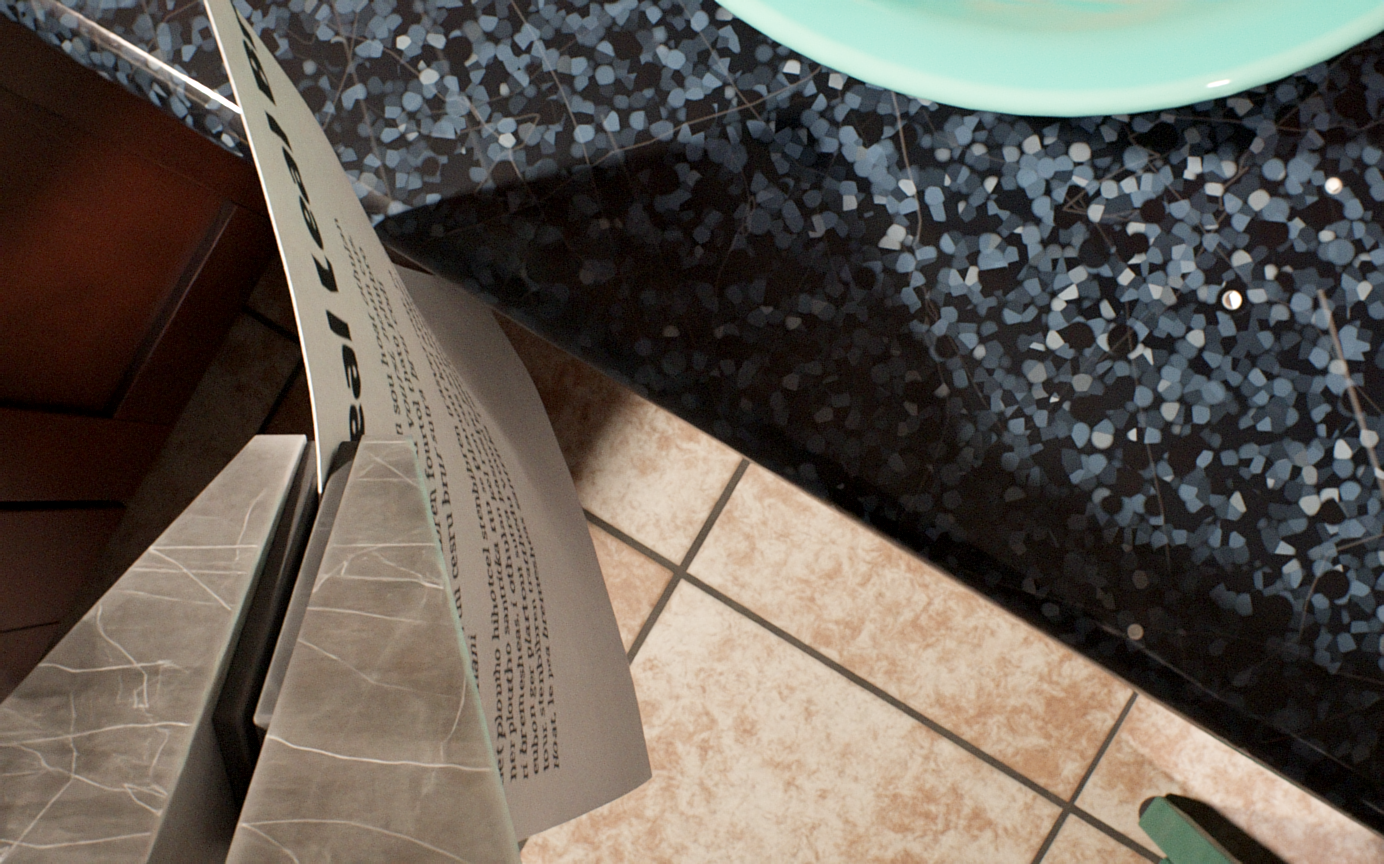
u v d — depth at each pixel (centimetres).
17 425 85.2
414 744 10.0
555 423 113.5
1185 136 20.5
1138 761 109.5
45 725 10.2
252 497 12.2
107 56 21.8
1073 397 20.5
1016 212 20.6
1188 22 17.3
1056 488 20.5
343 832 9.4
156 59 21.7
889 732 110.9
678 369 20.9
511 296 21.2
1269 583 20.2
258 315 115.7
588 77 21.2
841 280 20.8
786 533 111.9
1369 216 20.3
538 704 18.8
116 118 77.8
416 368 16.9
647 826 112.0
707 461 112.6
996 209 20.7
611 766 21.7
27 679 10.5
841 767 111.1
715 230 21.0
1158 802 105.9
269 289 115.6
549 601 19.9
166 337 96.3
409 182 21.3
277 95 15.3
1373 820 20.2
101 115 76.4
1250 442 20.3
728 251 20.9
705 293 20.9
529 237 21.2
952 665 110.7
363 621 11.0
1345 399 20.2
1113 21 17.6
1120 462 20.4
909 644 111.0
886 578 111.3
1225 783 108.9
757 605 111.9
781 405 20.8
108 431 95.9
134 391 96.3
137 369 95.6
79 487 96.4
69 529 98.1
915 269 20.7
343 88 21.4
